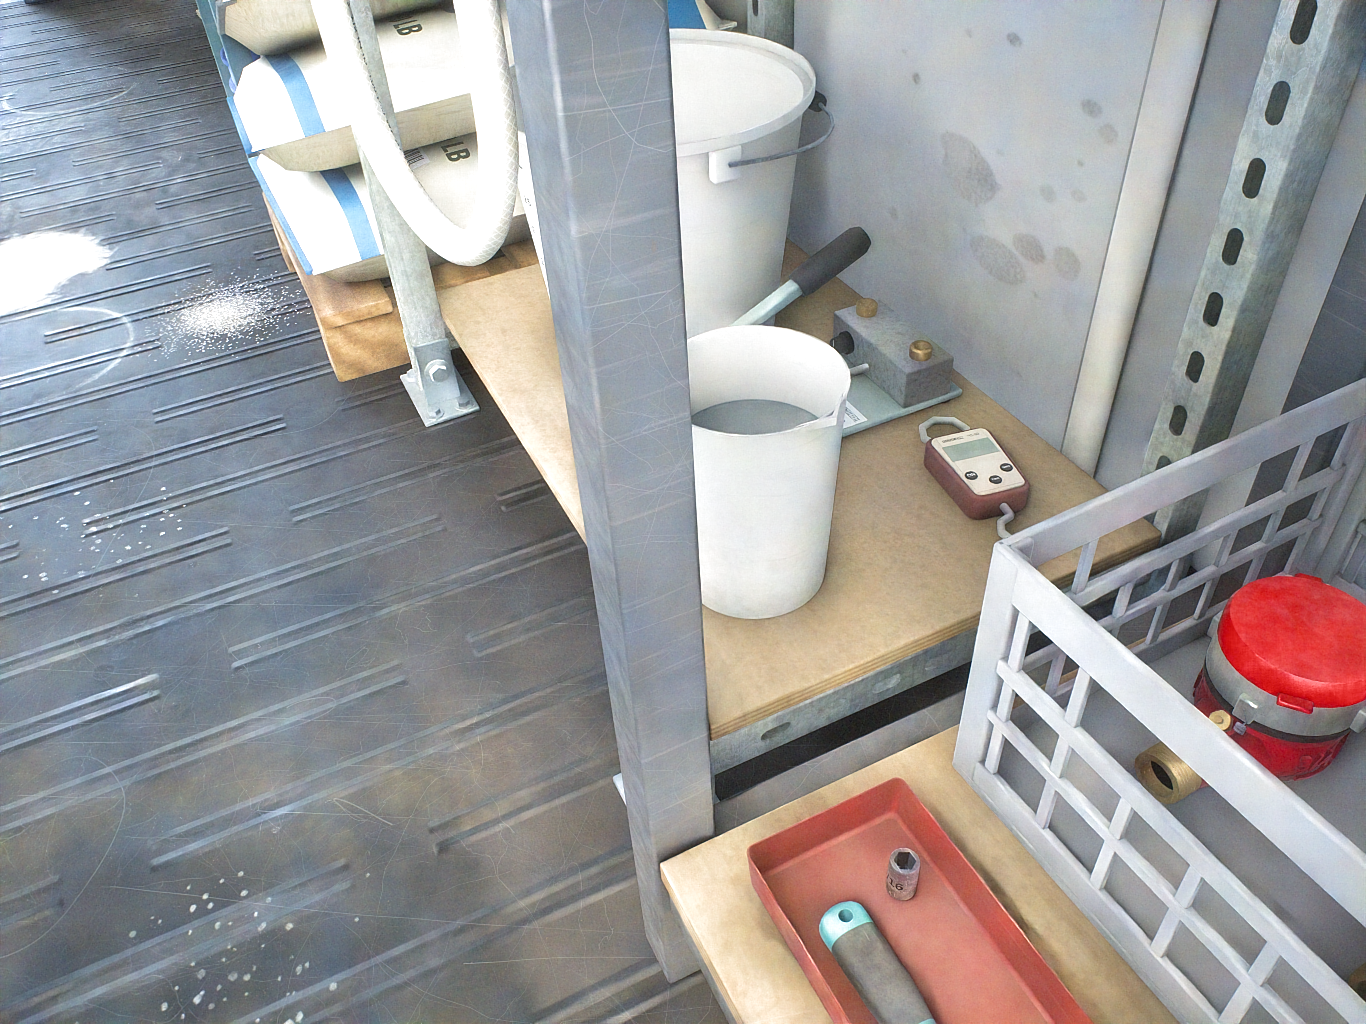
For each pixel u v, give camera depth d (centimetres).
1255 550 72.7
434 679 100.9
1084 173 96.7
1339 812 65.8
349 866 86.6
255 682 101.8
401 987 78.9
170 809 91.5
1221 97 81.6
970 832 66.9
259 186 187.6
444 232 56.3
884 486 98.4
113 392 140.7
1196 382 87.7
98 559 116.1
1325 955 59.2
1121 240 86.9
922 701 96.1
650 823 64.2
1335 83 67.9
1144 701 50.9
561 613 106.5
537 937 81.2
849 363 111.4
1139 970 59.3
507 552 113.6
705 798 65.2
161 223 178.4
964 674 98.1
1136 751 69.8
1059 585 89.5
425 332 128.2
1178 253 90.1
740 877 65.4
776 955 61.7
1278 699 59.8
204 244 171.7
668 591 52.6
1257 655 60.4
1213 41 80.6
